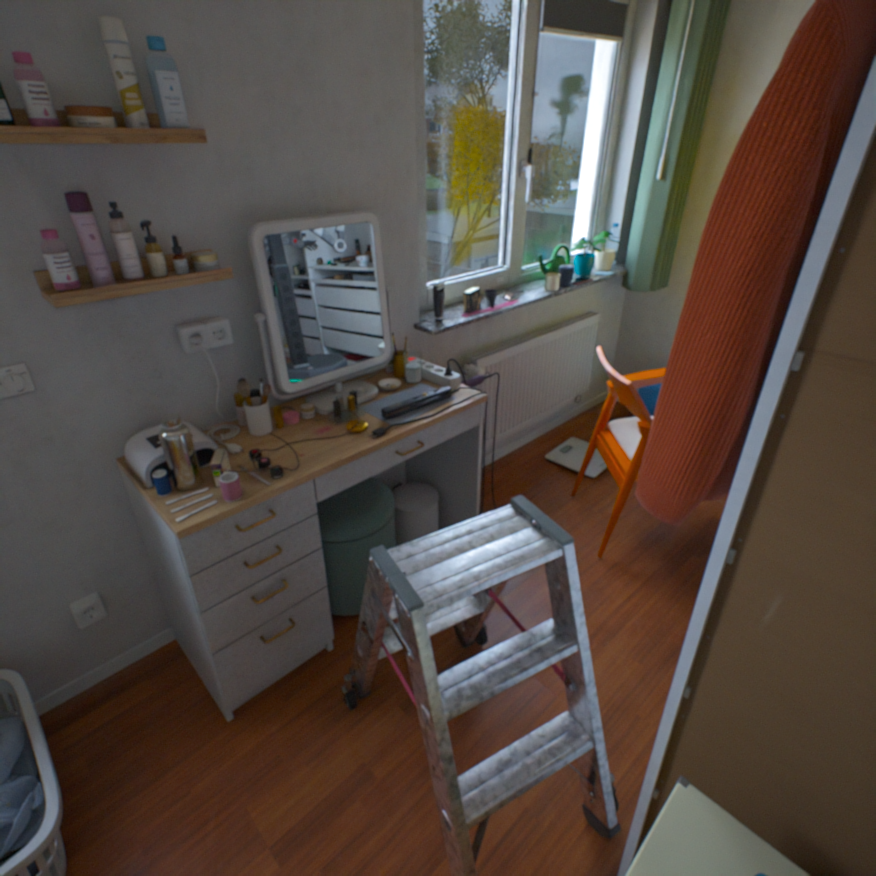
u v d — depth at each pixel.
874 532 0.633
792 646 0.750
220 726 1.684
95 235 1.316
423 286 2.307
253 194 1.618
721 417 0.714
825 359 0.609
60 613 1.670
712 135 2.742
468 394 1.962
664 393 0.768
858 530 0.644
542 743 1.330
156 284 1.408
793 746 0.802
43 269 1.346
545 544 1.261
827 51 0.558
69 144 1.299
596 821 1.408
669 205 2.791
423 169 2.099
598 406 3.559
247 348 1.772
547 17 2.283
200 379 1.703
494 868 1.364
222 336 1.675
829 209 0.555
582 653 1.291
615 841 1.413
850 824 0.781
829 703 0.741
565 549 1.244
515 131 2.382
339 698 1.756
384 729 1.666
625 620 2.021
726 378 0.690
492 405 2.643
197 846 1.415
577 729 1.360
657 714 1.705
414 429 1.754
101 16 1.264
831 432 0.629
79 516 1.605
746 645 0.800
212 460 1.448
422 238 2.212
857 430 0.610
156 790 1.532
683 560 2.296
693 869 0.750
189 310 1.608
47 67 1.232
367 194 1.877
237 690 1.643
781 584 0.731
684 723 0.938
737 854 0.766
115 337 1.501
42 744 1.381
